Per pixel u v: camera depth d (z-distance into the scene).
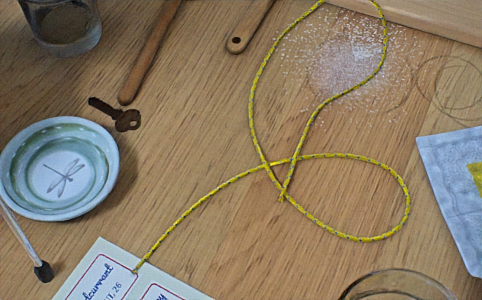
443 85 0.633
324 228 0.557
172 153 0.598
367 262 0.543
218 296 0.530
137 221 0.564
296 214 0.566
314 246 0.551
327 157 0.594
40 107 0.624
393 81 0.636
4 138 0.607
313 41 0.662
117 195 0.577
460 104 0.622
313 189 0.578
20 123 0.615
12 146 0.577
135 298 0.528
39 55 0.656
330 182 0.581
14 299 0.530
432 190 0.577
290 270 0.541
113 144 0.575
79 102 0.627
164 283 0.535
